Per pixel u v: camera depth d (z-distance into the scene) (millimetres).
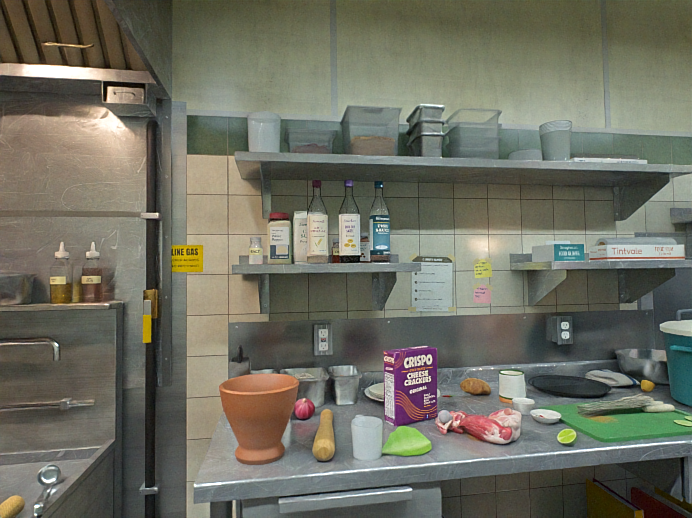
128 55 1472
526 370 1785
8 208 1503
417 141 1580
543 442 1133
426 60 1800
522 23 1879
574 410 1350
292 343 1659
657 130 1965
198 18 1656
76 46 1388
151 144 1545
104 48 1450
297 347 1662
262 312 1644
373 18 1770
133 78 1465
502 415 1173
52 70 1425
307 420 1329
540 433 1196
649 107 1965
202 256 1617
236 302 1634
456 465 1027
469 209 1802
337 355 1685
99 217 1550
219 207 1638
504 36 1862
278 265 1386
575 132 1898
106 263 1547
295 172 1556
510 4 1874
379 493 981
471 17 1841
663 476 1208
